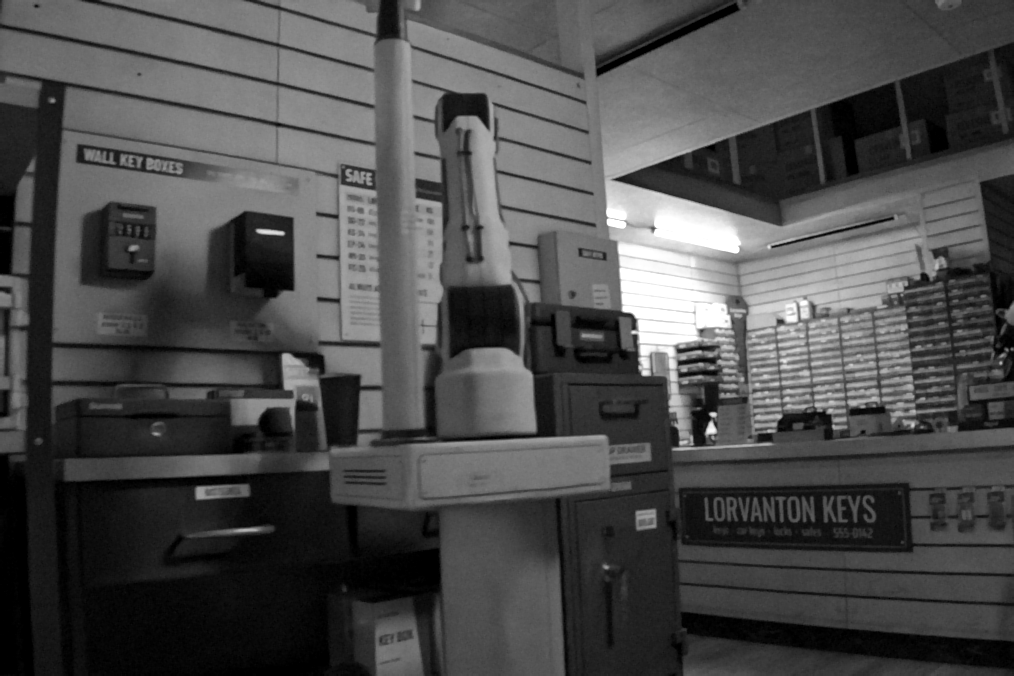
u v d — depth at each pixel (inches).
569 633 64.61
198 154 66.95
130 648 58.26
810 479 123.53
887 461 114.00
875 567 114.33
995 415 104.72
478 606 43.23
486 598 43.14
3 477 54.07
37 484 40.36
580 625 65.48
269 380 69.67
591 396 69.51
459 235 48.90
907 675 102.25
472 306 46.72
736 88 145.81
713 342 268.22
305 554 50.63
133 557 43.75
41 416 40.95
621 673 67.87
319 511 51.67
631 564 70.23
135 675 58.16
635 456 72.19
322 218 75.01
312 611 68.50
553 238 90.56
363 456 43.51
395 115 42.97
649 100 150.54
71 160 59.93
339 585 70.51
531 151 93.78
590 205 99.15
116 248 59.31
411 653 61.24
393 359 41.43
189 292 65.16
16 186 54.55
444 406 46.58
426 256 81.90
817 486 122.21
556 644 44.29
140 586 59.50
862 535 115.98
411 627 61.58
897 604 111.23
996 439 100.76
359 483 43.79
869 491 115.58
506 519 43.58
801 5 115.66
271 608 66.15
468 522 43.93
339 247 75.71
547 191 94.62
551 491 42.75
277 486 50.05
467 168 51.52
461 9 115.04
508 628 42.85
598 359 74.28
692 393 273.33
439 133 54.34
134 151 63.34
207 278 66.31
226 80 70.18
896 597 111.49
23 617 53.59
